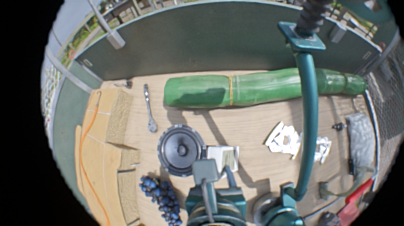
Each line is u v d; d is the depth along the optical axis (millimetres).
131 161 262
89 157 185
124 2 843
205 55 401
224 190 119
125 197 171
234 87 331
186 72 497
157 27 271
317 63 414
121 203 138
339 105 379
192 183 281
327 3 60
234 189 121
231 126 376
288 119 376
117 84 492
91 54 282
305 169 130
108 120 277
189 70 482
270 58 413
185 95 328
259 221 173
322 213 147
